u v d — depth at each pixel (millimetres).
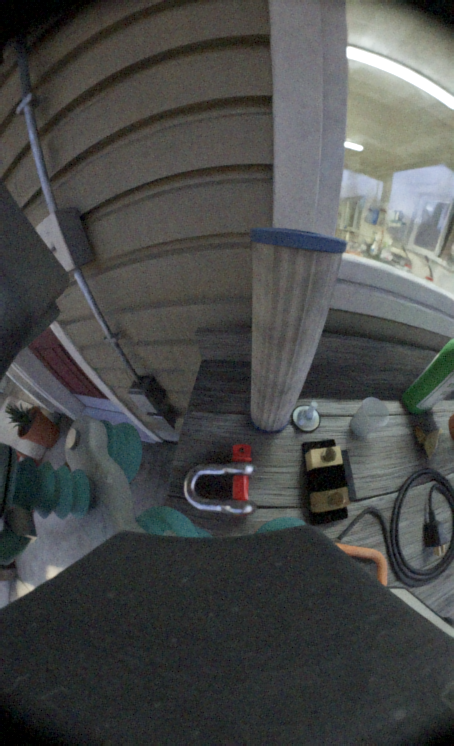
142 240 215
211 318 350
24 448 917
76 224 151
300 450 234
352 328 327
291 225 190
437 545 82
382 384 300
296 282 87
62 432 1093
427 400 209
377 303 246
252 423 262
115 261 254
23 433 765
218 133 87
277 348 130
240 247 238
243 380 320
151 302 338
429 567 75
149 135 77
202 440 250
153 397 529
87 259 207
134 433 70
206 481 211
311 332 116
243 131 85
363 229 2301
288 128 74
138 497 846
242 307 329
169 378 527
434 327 243
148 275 272
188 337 391
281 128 75
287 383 160
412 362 289
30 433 750
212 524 174
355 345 286
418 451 201
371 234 2116
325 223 187
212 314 343
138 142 82
